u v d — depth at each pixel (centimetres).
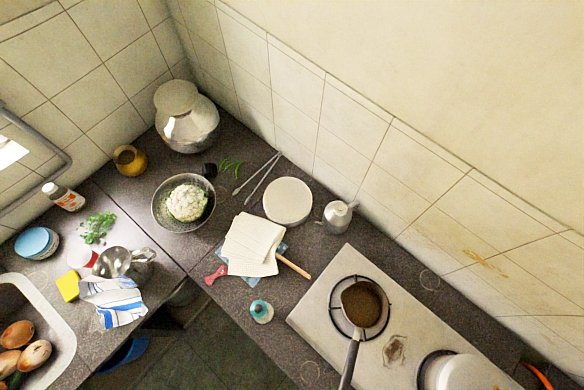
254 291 124.3
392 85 74.4
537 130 59.0
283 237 132.5
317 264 128.3
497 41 52.9
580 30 46.0
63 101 114.4
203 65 137.8
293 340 117.8
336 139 106.5
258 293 124.0
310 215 136.1
